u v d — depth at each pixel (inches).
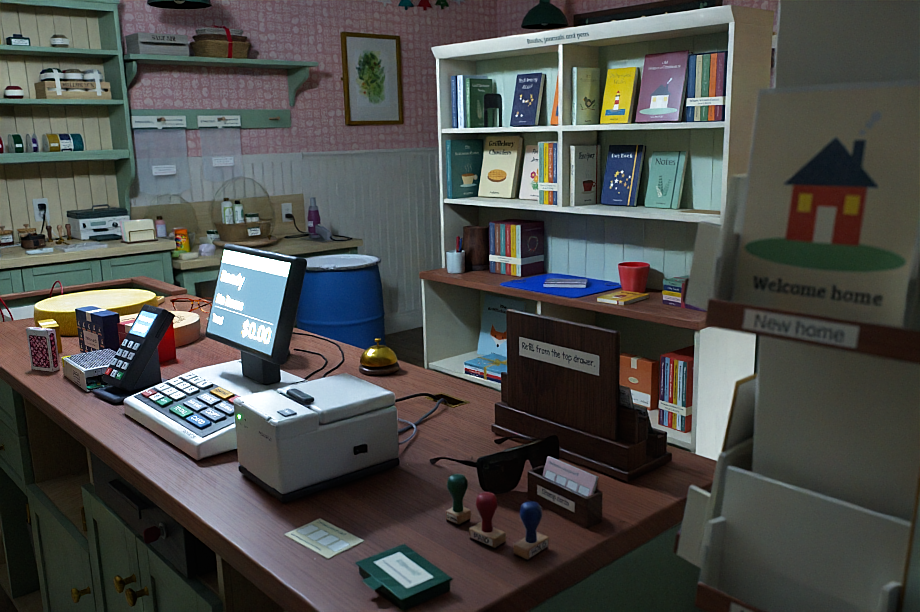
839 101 23.53
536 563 37.33
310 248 178.34
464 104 127.34
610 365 45.36
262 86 192.98
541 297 111.47
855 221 23.18
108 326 72.37
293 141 200.44
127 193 170.82
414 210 228.60
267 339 54.22
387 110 217.22
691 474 46.39
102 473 57.55
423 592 34.38
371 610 34.00
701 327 94.17
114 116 168.04
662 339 113.06
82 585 67.03
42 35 160.17
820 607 25.61
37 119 161.60
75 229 163.17
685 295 29.07
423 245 232.56
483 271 129.84
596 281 118.39
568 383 47.96
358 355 72.64
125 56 163.34
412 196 227.43
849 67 24.01
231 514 42.87
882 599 23.44
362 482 46.36
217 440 50.26
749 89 93.83
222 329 58.93
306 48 199.30
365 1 208.63
